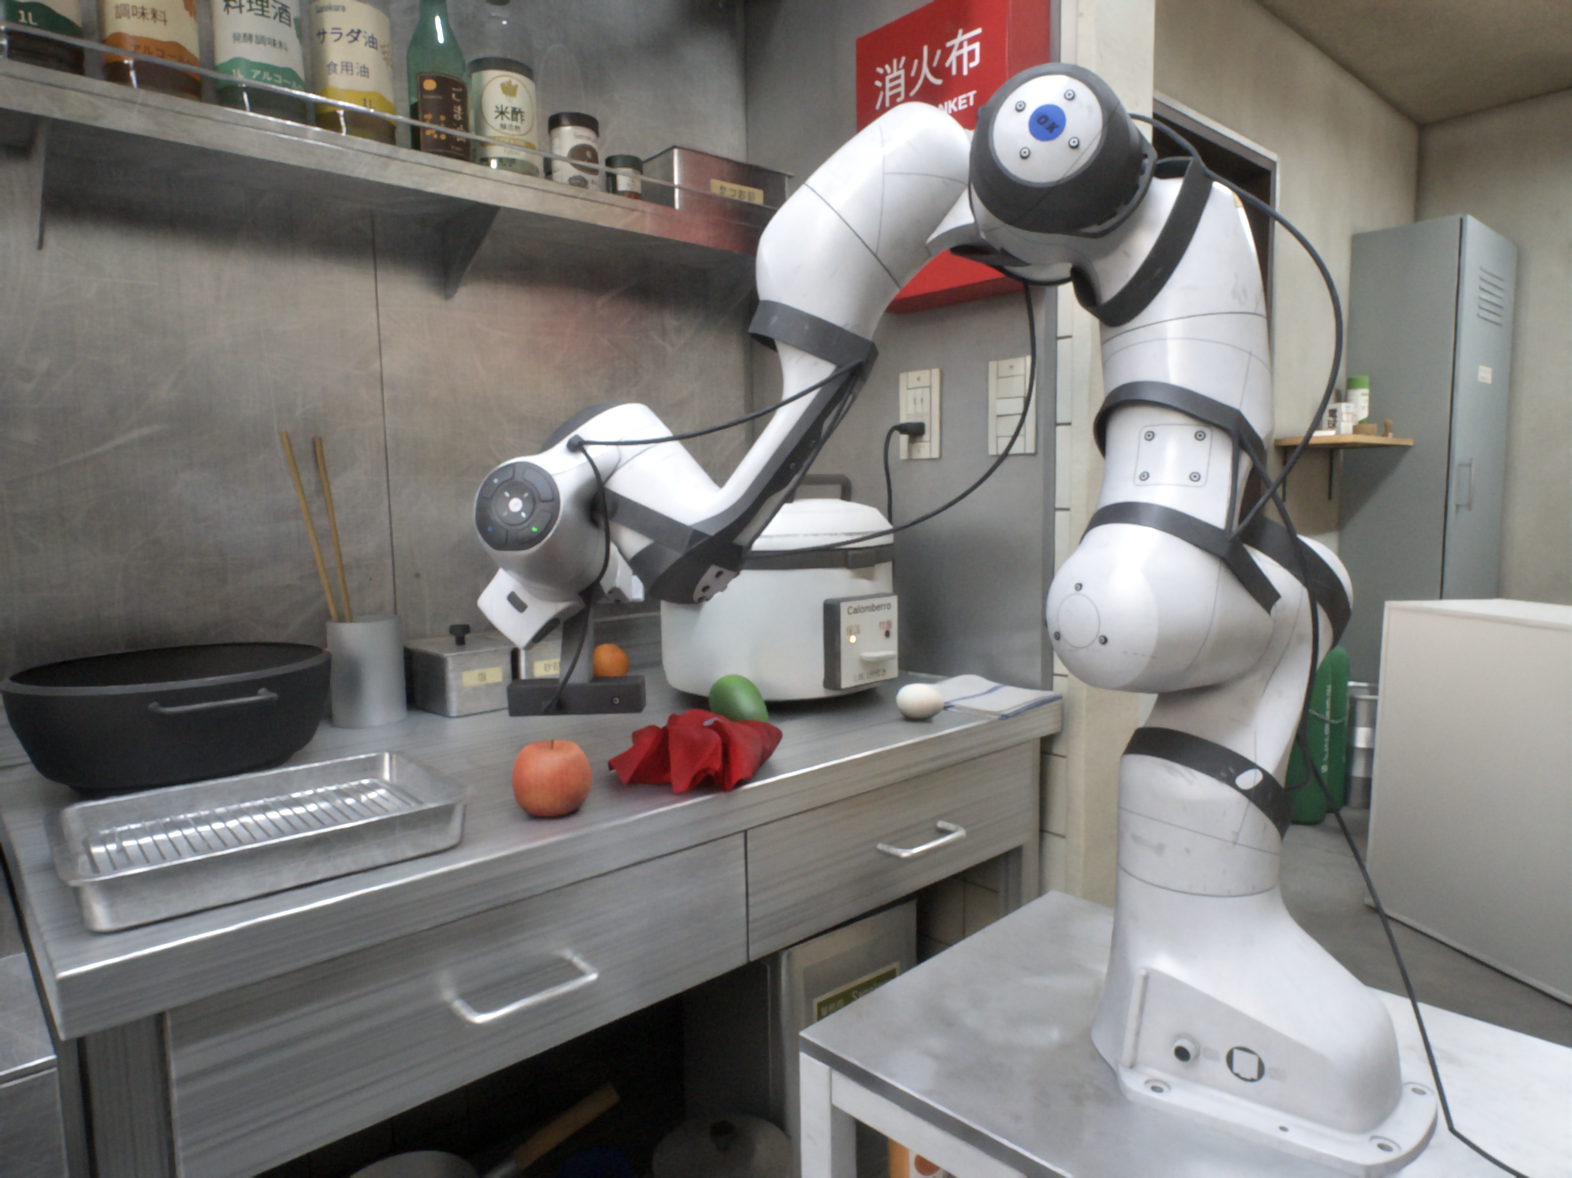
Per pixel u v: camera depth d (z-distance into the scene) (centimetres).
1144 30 117.4
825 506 114.9
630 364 143.8
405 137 120.1
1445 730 222.4
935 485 133.8
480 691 116.6
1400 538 328.3
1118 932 72.3
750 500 75.6
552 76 132.6
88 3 98.5
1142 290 65.2
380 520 121.2
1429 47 302.8
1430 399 318.6
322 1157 122.4
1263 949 66.0
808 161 146.6
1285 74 288.2
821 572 111.3
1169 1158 61.2
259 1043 61.2
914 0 129.6
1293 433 309.7
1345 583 70.6
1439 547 320.2
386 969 66.3
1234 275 64.8
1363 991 66.7
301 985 62.7
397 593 123.2
